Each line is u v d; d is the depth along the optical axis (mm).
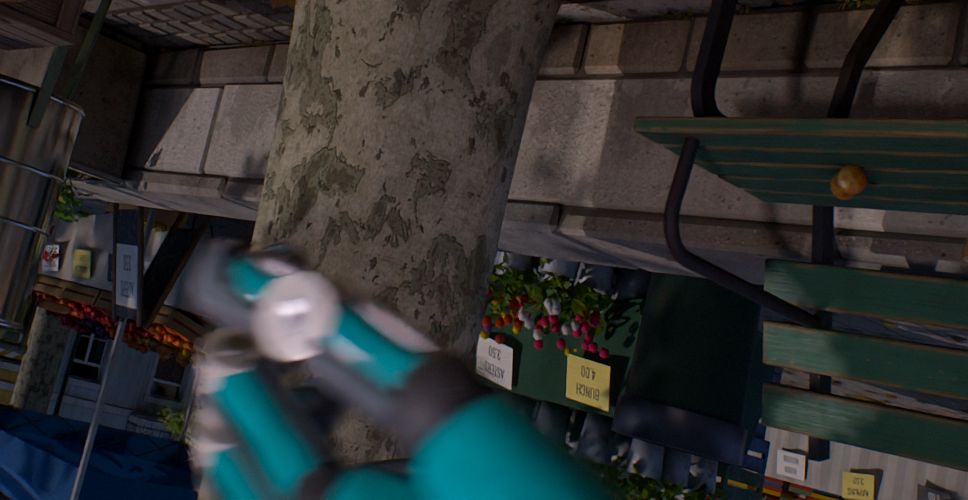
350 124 2400
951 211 2002
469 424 156
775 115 2602
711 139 1970
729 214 2618
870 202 2086
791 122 1828
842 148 1824
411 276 2375
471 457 153
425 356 165
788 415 2263
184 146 4388
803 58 2607
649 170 2808
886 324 6344
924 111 2358
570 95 3060
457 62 2436
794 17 2636
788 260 2275
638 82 2909
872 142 1756
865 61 2317
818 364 2216
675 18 2890
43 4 2730
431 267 2395
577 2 2981
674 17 2898
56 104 3423
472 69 2449
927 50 2386
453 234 2422
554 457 154
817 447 2239
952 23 2370
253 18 3930
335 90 2423
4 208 3326
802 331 2241
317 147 2418
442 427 157
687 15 2851
